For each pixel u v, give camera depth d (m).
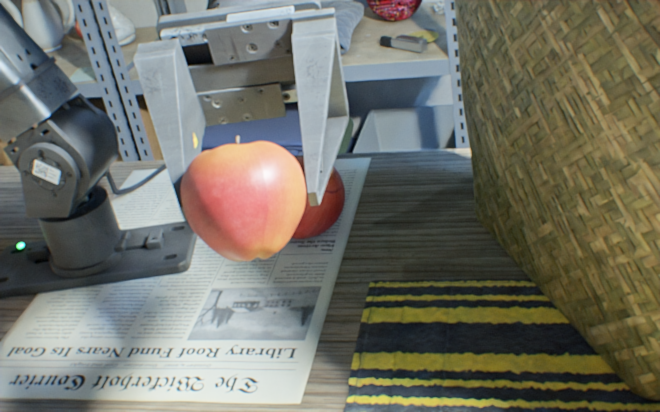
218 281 0.690
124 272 0.707
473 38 0.607
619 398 0.507
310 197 0.458
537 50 0.502
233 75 0.507
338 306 0.635
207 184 0.422
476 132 0.658
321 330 0.613
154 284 0.701
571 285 0.547
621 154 0.445
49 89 0.647
